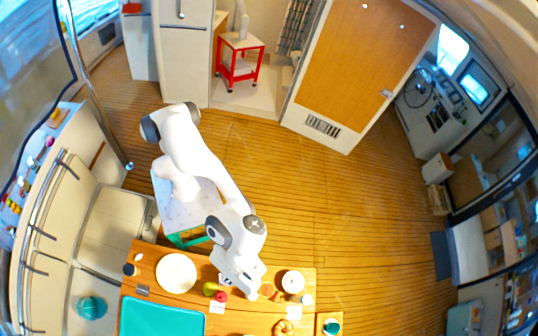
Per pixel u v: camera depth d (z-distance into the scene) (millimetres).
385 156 2715
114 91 2400
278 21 3186
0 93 325
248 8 3014
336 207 2096
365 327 1410
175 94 2364
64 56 715
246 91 2844
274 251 1729
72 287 804
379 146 2811
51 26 514
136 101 2368
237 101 2689
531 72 219
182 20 1587
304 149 2452
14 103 445
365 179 2392
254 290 577
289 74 3156
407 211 2251
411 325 1413
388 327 1409
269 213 1923
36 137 857
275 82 3110
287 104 2384
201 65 2017
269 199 2004
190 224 1119
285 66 3283
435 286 1700
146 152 2004
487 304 1020
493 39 441
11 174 466
